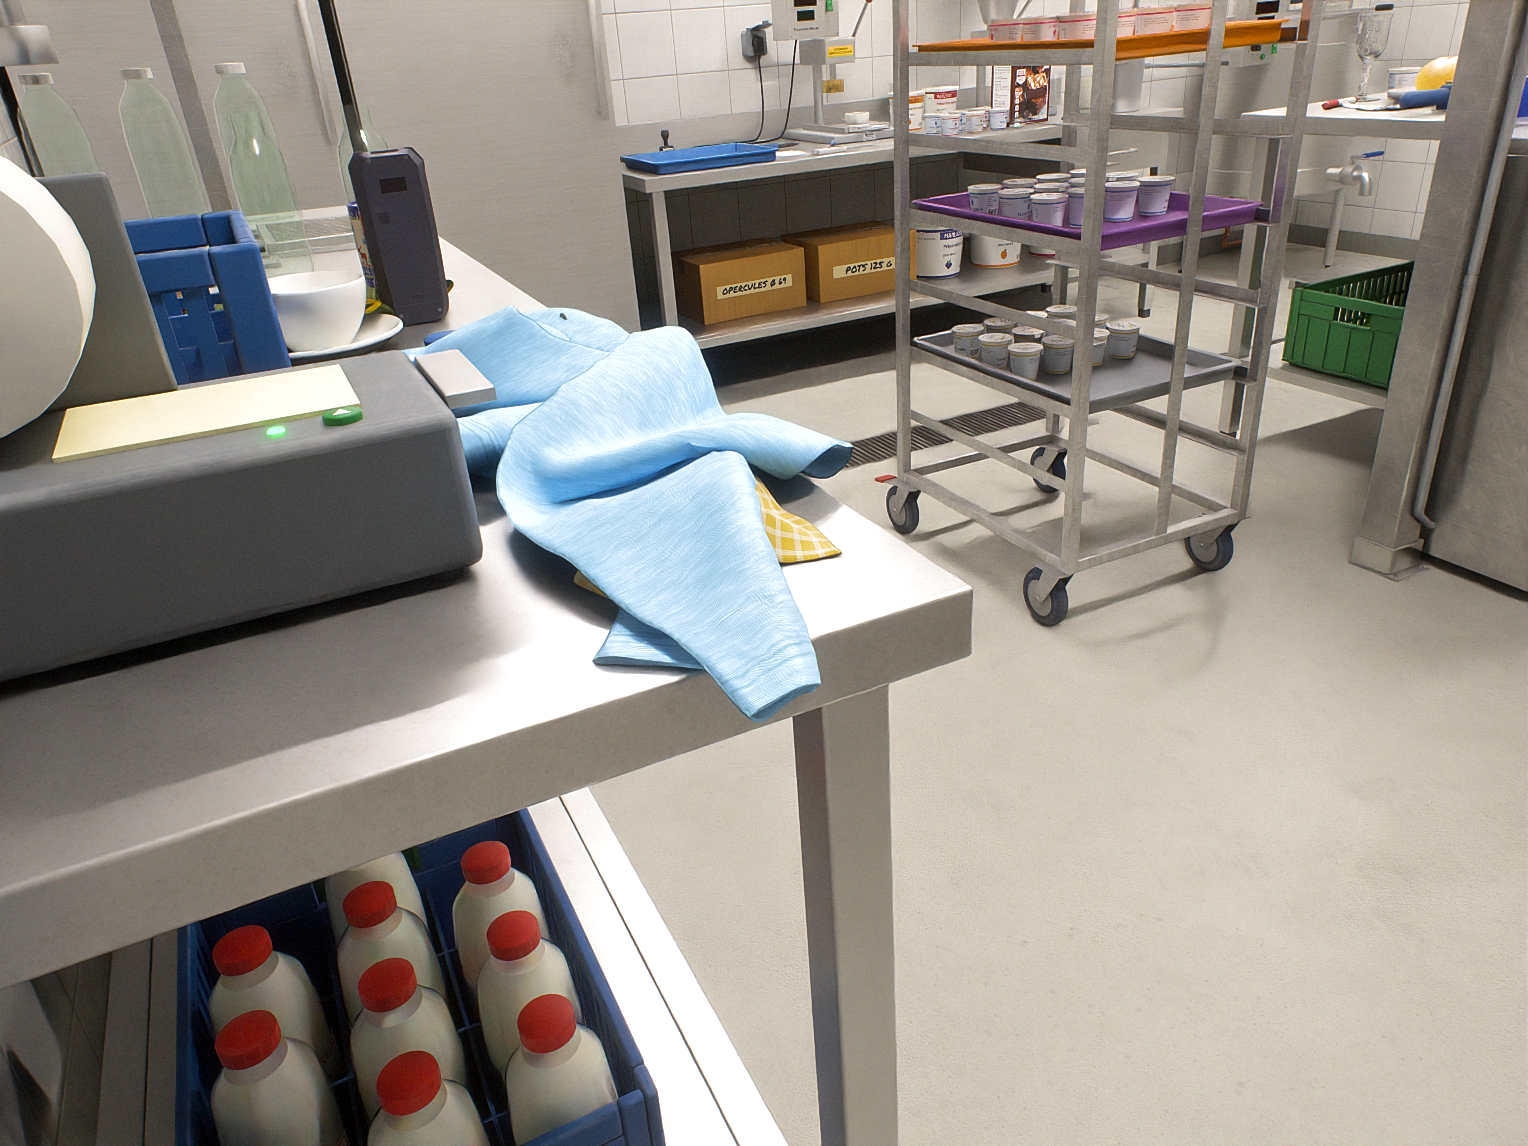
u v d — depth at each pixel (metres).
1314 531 2.553
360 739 0.438
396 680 0.477
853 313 3.731
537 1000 0.821
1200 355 2.240
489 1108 0.896
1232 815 1.695
